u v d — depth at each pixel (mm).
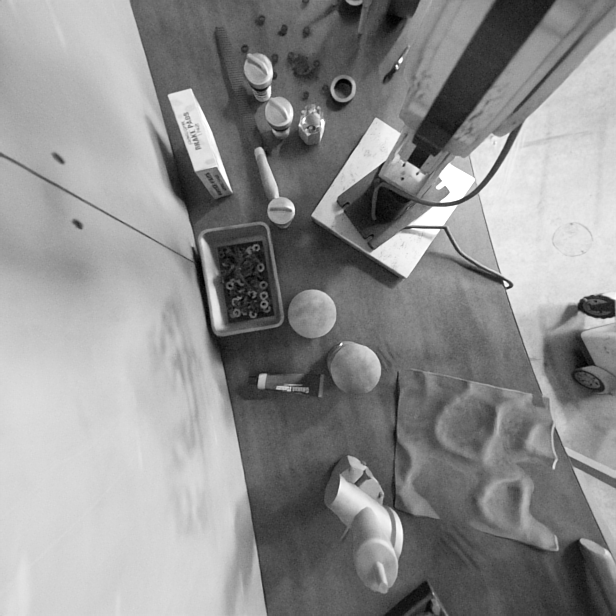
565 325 1352
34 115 204
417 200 333
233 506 357
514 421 422
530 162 1406
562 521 414
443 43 119
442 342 430
